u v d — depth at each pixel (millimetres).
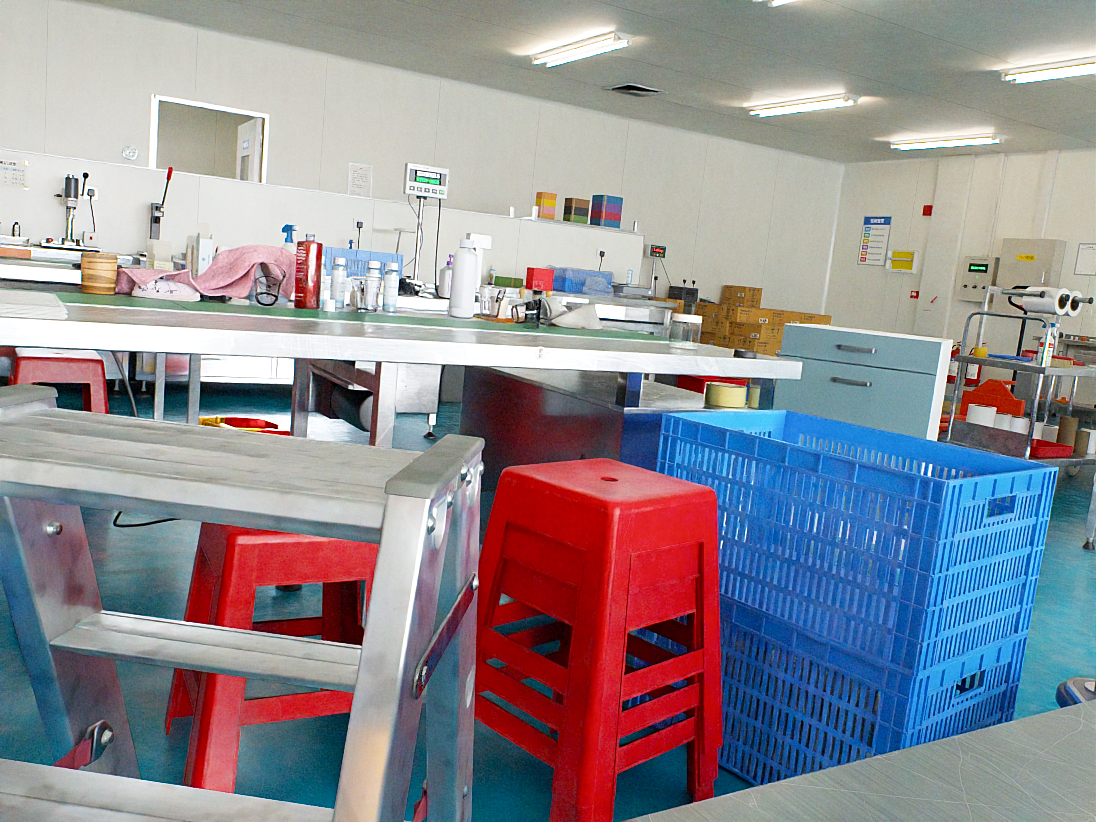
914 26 6101
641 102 9603
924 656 1535
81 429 769
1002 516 1634
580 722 1439
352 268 4451
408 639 605
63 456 674
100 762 1002
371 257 4484
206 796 663
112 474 645
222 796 665
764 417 2150
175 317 1727
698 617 1607
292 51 8617
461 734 898
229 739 1511
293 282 2450
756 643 1766
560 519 1502
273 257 2365
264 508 634
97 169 5612
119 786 664
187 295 2183
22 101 7634
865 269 12005
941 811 284
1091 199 9546
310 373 2369
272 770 1670
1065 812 290
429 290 4315
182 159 12522
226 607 1496
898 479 1543
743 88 8461
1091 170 9550
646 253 10814
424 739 1833
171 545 2826
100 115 7930
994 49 6435
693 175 11139
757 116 9351
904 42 6488
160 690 1921
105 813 632
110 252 5644
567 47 7529
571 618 1487
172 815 637
